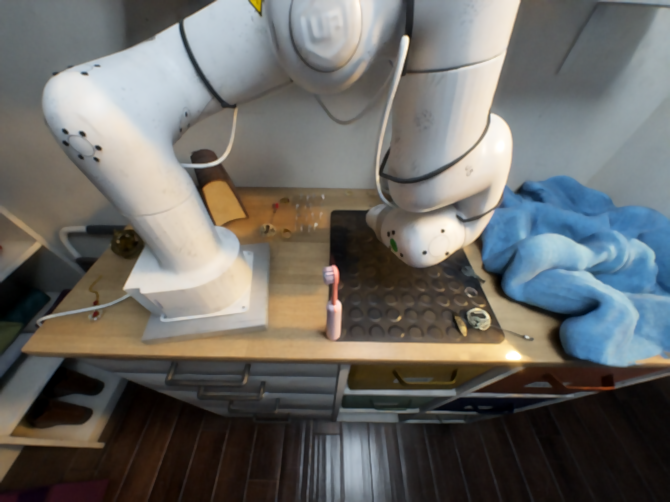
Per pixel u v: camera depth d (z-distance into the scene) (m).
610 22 0.370
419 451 0.997
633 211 0.424
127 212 0.228
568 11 0.363
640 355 0.329
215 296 0.325
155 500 0.890
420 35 0.144
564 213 0.433
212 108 0.278
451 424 1.061
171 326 0.339
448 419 1.028
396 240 0.306
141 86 0.196
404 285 0.409
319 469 0.957
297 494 0.908
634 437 1.029
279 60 0.153
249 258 0.420
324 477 0.941
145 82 0.201
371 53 0.149
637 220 0.429
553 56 0.405
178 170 0.233
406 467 0.963
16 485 0.907
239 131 0.511
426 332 0.354
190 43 0.231
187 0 0.359
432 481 0.935
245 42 0.230
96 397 1.027
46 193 0.640
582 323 0.307
